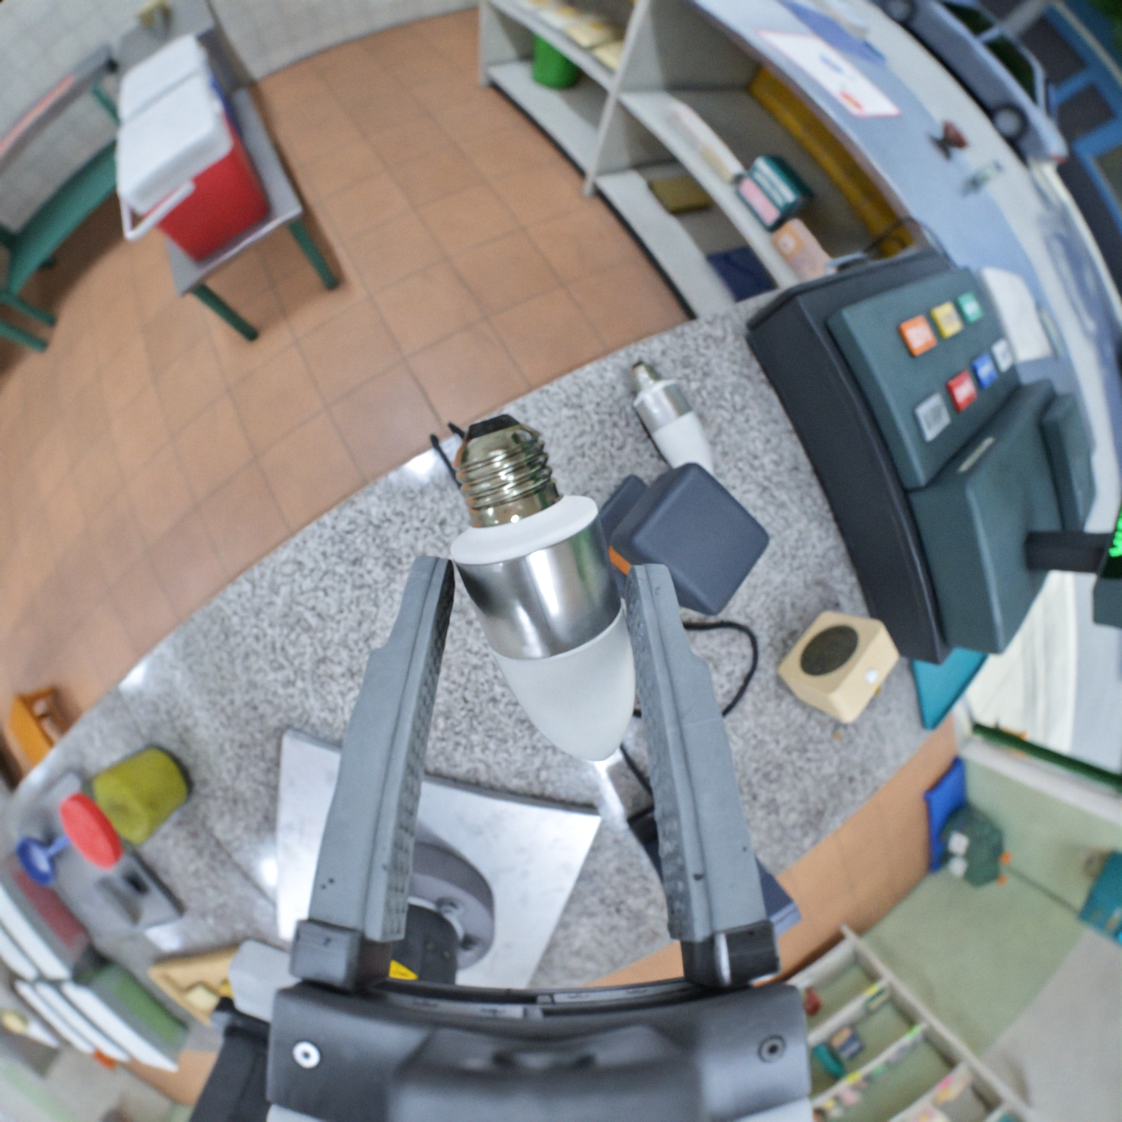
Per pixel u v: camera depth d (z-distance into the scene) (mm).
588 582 106
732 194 803
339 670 335
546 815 352
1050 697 1924
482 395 1229
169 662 306
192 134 374
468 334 1211
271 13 583
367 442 1184
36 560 948
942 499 262
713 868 61
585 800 373
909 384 269
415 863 305
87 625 1020
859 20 590
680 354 366
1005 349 292
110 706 292
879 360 263
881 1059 753
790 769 408
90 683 1026
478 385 1225
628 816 381
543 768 365
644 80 710
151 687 302
